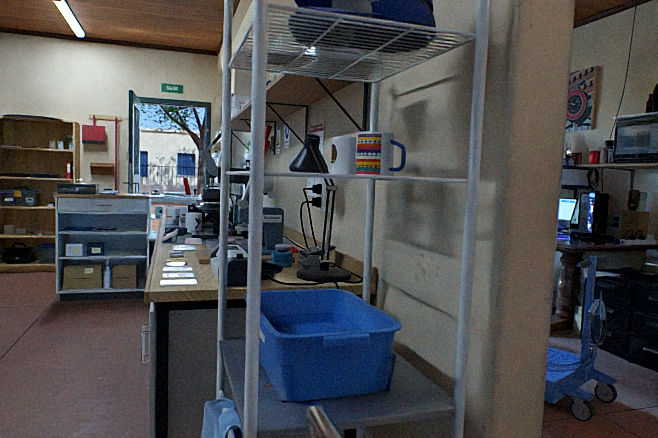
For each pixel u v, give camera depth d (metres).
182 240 2.210
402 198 1.289
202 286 1.323
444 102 1.095
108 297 4.446
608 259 4.202
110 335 3.478
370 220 1.353
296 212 2.368
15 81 5.535
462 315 0.912
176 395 1.340
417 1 0.884
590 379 2.807
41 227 5.740
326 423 0.607
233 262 1.321
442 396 0.974
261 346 1.062
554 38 0.889
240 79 5.010
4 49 5.476
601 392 2.691
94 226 4.752
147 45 5.894
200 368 1.353
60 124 5.702
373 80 1.324
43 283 4.974
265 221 1.784
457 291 1.038
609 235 4.002
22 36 5.516
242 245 1.753
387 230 1.376
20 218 5.667
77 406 2.417
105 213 4.333
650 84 3.851
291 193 2.470
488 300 0.937
